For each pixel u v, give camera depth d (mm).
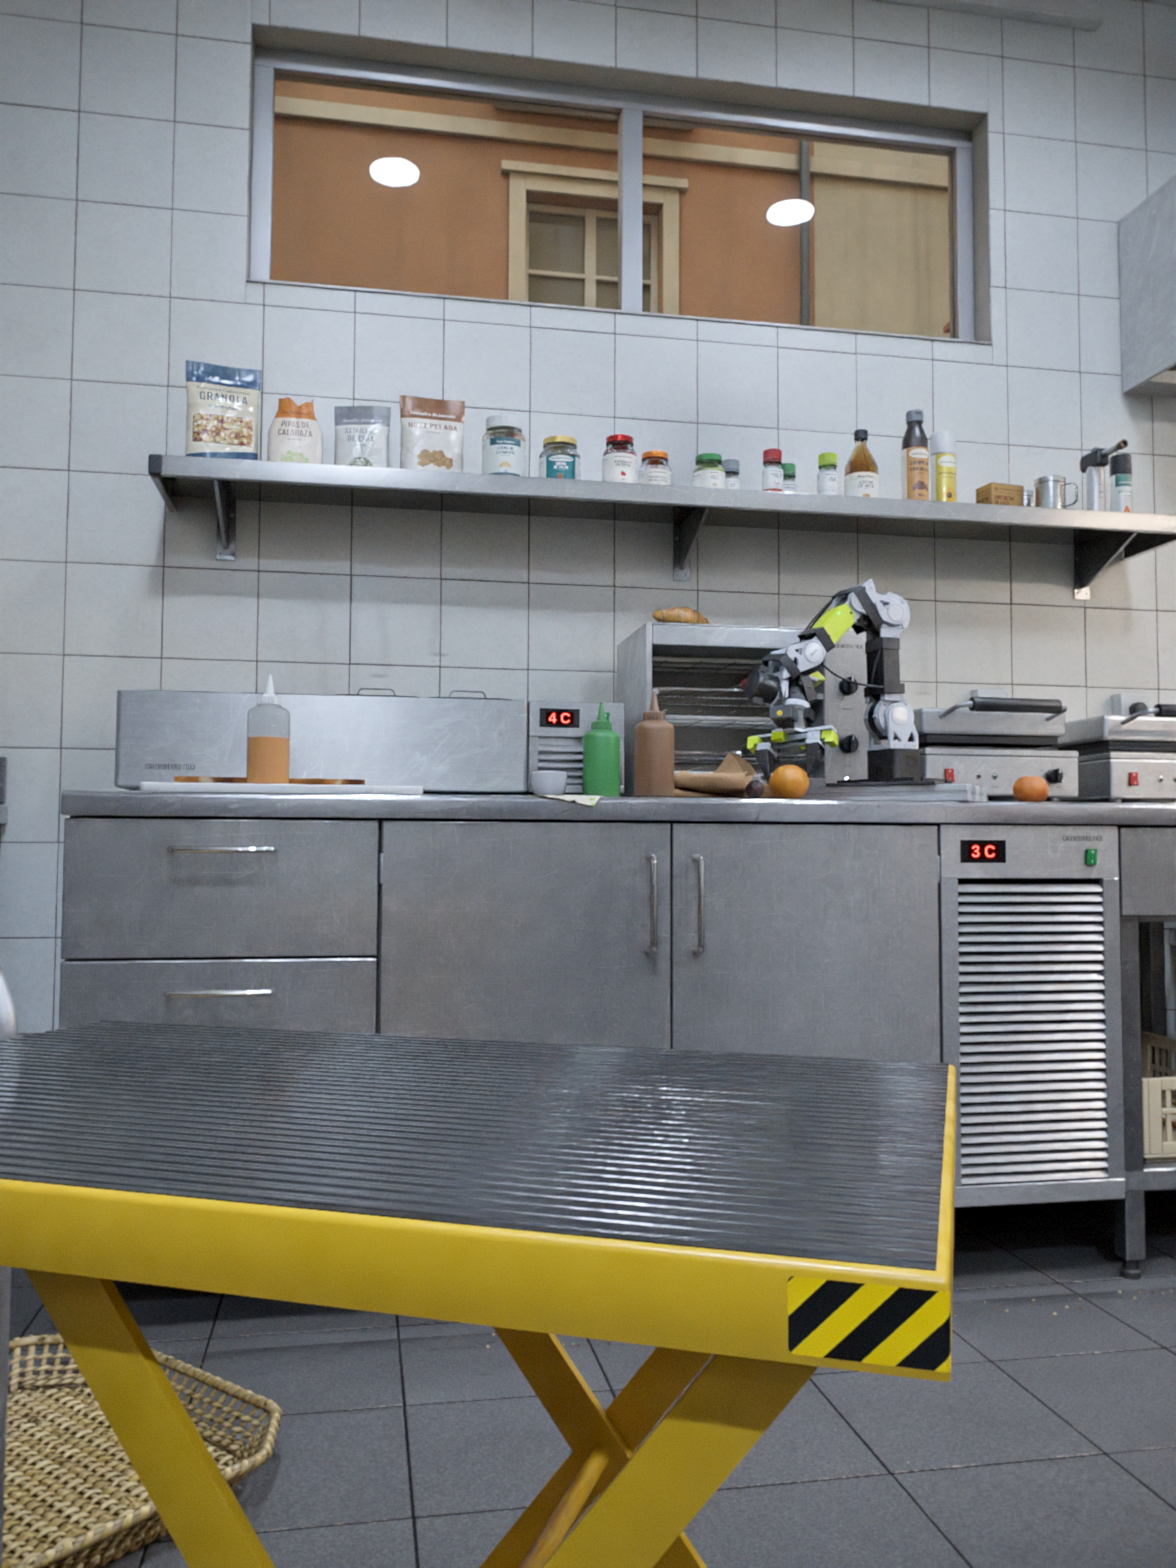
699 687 2797
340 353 2779
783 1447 1632
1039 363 3098
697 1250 461
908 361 3033
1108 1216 2680
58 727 2626
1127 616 3103
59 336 2670
